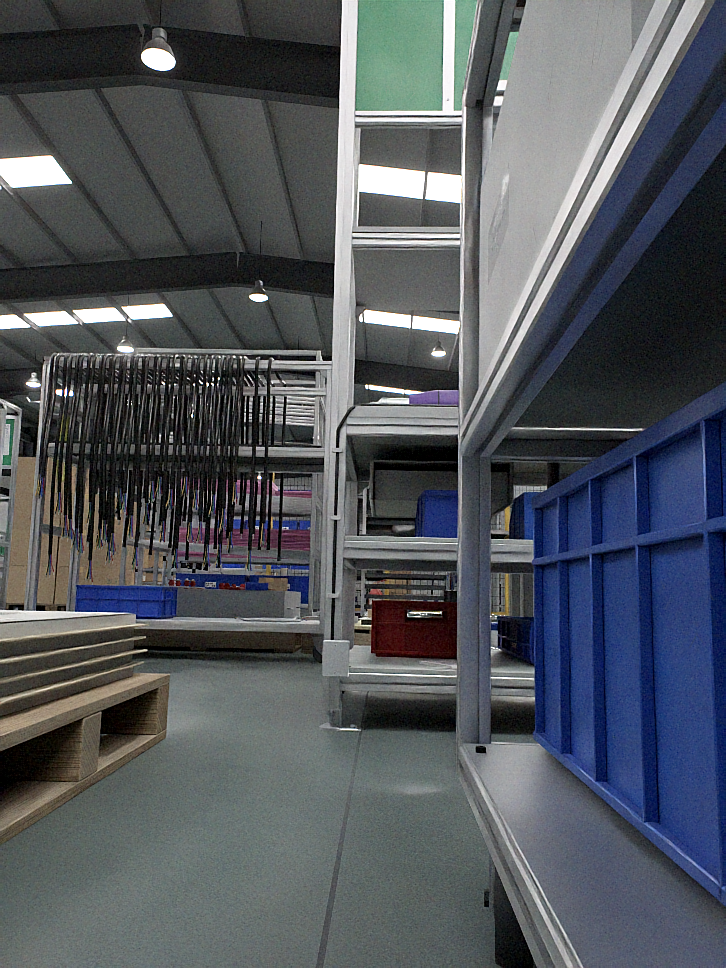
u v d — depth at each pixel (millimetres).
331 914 785
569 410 730
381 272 2155
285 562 6915
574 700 629
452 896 841
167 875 883
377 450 2367
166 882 862
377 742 1705
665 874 414
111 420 4384
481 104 863
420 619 2587
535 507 753
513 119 542
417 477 2297
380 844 1008
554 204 398
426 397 2058
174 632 4265
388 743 1697
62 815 1109
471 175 844
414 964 686
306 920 770
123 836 1019
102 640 1496
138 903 804
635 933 339
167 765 1434
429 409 1929
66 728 1231
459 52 2066
